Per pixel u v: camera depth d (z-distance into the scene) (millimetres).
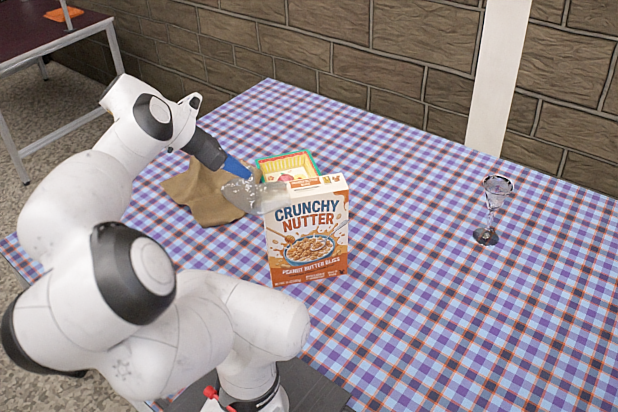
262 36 2523
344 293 1274
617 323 1130
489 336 1137
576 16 1532
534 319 1164
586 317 1154
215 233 1481
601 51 1530
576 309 1176
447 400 1017
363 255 1377
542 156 1838
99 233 529
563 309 1180
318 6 2201
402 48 2024
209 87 3033
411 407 1011
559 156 1792
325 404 1005
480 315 1188
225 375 853
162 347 552
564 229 1403
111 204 612
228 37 2697
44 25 3012
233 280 823
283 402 957
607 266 1277
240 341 765
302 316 773
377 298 1254
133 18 3223
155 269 514
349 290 1281
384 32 2043
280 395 944
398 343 1142
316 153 1788
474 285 1265
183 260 1398
